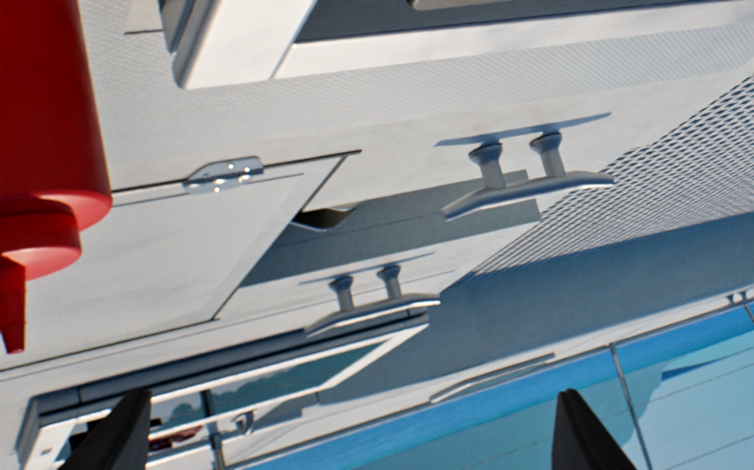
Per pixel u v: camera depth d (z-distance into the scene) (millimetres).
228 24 480
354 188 983
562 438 161
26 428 1636
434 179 1049
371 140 862
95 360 1342
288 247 1276
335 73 696
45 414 1467
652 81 969
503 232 1446
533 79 847
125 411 144
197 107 673
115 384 1508
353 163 906
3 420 1537
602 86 931
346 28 541
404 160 950
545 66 826
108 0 511
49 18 292
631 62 892
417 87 774
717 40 914
